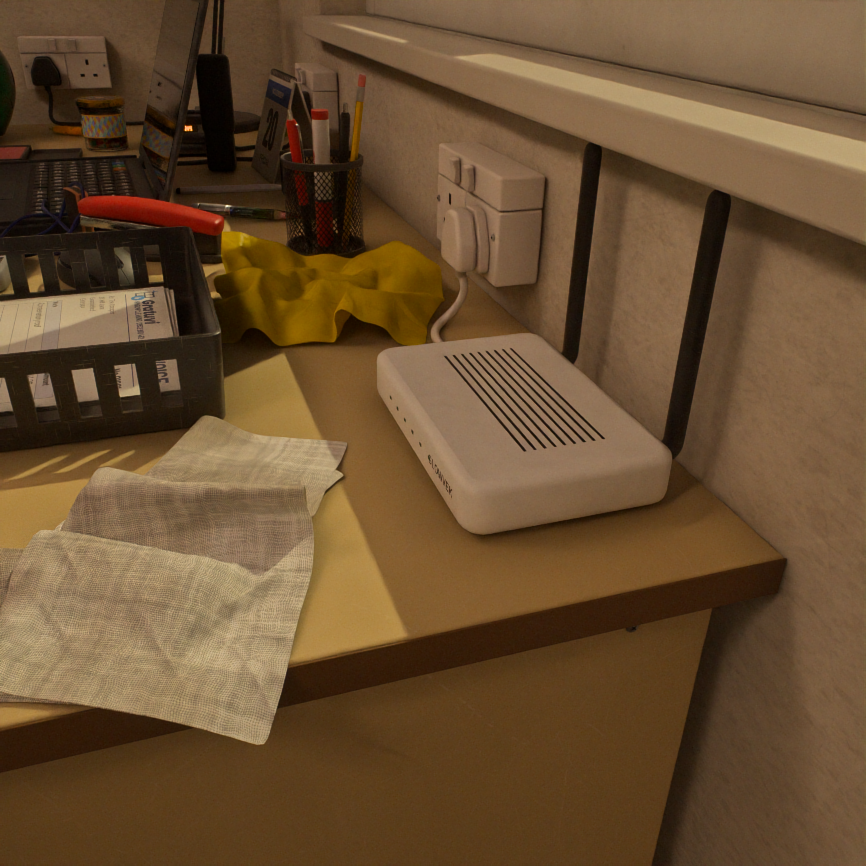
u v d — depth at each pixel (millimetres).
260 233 936
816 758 436
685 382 459
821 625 419
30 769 354
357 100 793
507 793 470
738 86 524
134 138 1426
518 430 472
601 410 497
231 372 615
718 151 397
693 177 419
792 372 413
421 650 379
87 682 343
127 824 387
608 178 552
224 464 485
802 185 350
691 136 415
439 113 843
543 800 485
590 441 464
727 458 473
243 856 424
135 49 1573
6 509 456
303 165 796
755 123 419
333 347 659
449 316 701
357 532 444
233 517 425
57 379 493
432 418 484
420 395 509
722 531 451
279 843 428
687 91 529
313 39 1360
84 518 419
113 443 520
